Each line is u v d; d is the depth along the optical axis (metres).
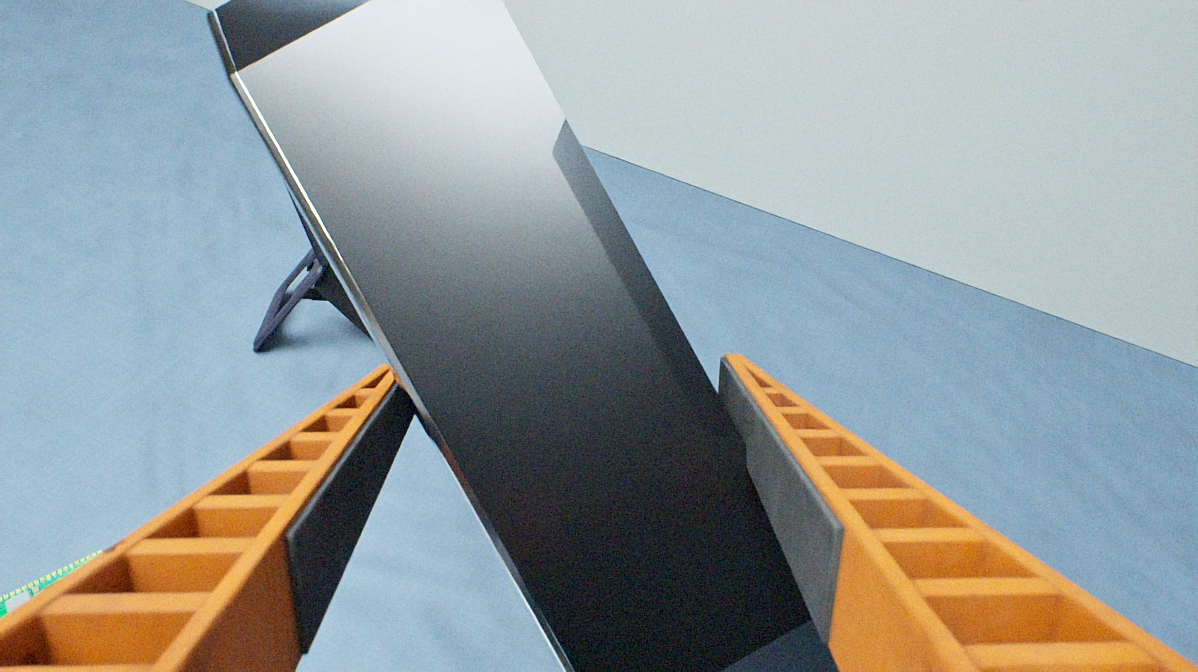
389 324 0.143
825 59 0.586
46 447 0.421
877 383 0.553
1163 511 0.504
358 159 0.142
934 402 0.547
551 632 0.144
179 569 0.087
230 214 0.585
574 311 0.144
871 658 0.087
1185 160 0.529
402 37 0.142
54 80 0.683
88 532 0.390
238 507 0.098
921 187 0.619
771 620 0.146
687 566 0.145
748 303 0.597
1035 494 0.499
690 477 0.145
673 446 0.145
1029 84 0.538
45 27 0.747
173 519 0.094
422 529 0.417
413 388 0.143
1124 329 0.625
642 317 0.144
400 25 0.142
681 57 0.633
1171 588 0.461
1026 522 0.481
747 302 0.598
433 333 0.143
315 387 0.477
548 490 0.144
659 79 0.654
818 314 0.600
